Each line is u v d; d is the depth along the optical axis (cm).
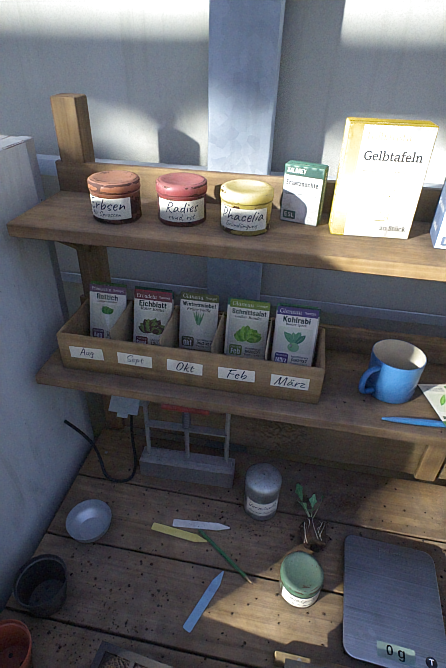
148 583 82.2
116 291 82.4
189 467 98.1
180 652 73.3
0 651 72.3
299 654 73.4
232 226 63.0
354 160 58.4
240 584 82.4
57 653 72.8
